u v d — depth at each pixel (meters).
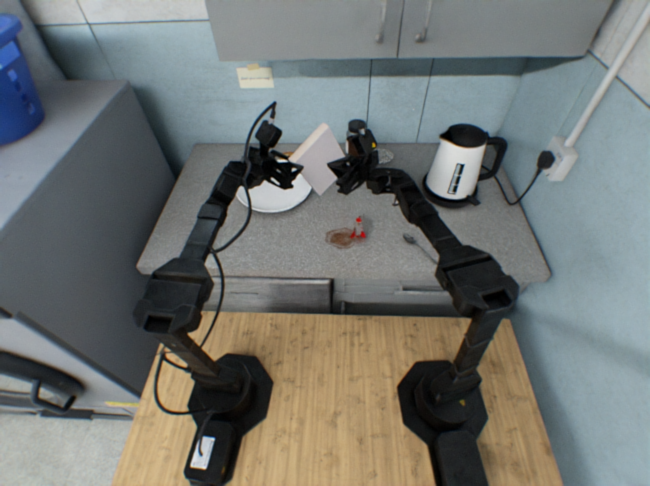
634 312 0.684
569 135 0.859
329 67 1.145
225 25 0.789
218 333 0.981
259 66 1.153
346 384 0.879
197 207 1.159
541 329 1.002
